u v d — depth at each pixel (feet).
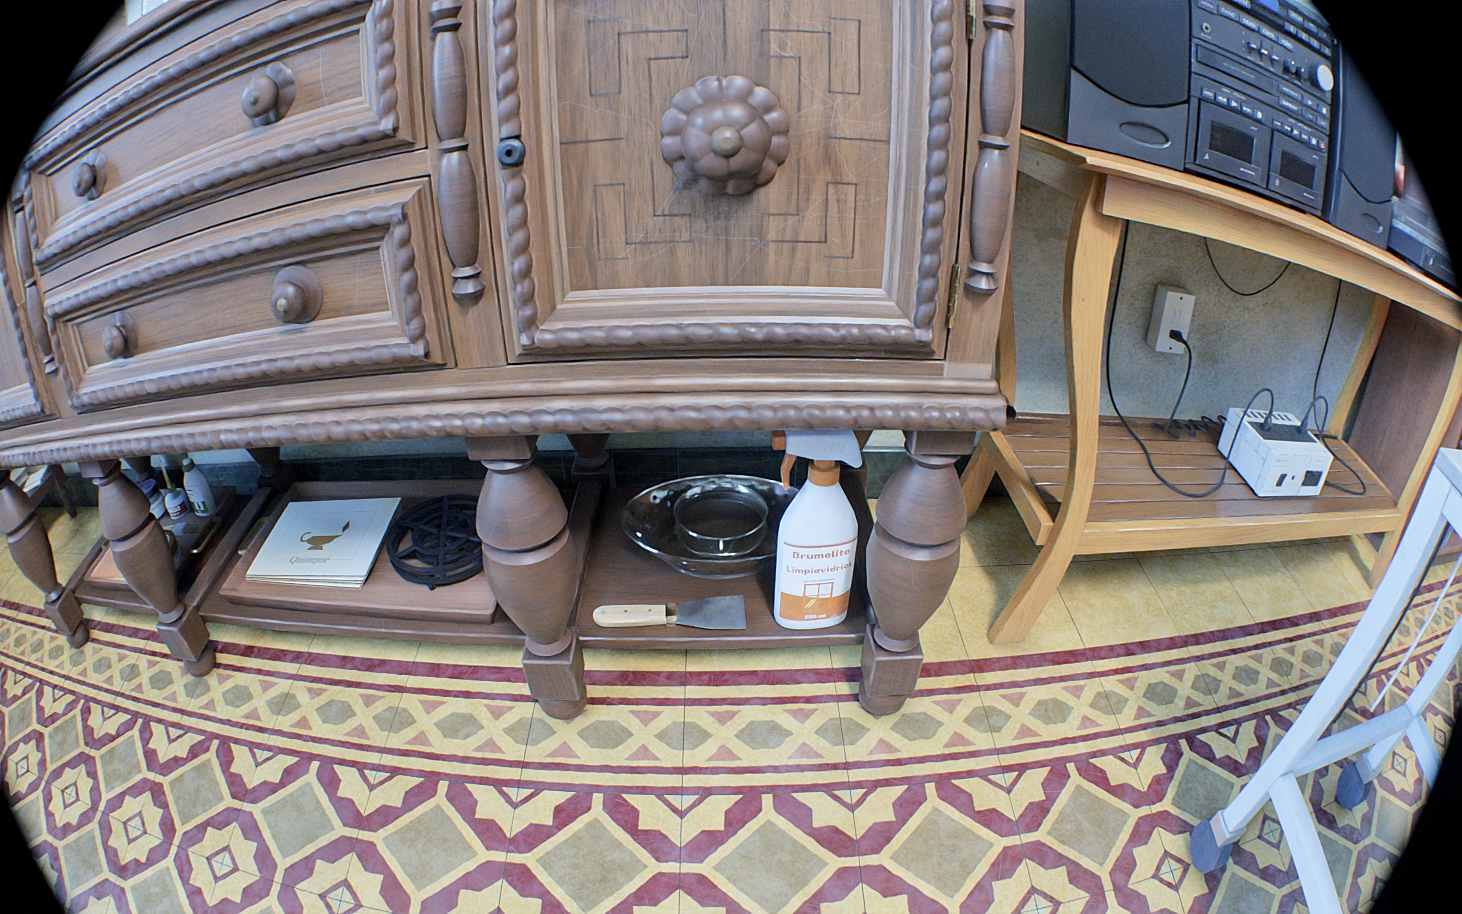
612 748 2.750
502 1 1.299
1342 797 2.002
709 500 3.356
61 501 4.109
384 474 4.012
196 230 1.610
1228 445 3.228
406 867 2.219
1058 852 2.227
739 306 1.831
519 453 2.111
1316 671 2.718
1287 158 1.943
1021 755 2.632
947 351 1.918
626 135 1.600
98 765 2.260
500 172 1.585
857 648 3.187
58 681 2.629
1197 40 1.648
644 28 1.435
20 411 1.827
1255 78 1.667
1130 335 3.539
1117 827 2.268
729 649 3.201
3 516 2.228
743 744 2.768
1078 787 2.460
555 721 2.856
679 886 2.243
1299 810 1.495
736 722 2.861
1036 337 3.578
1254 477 2.985
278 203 1.604
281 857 2.147
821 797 2.546
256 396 1.958
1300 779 2.208
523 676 3.058
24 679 2.559
